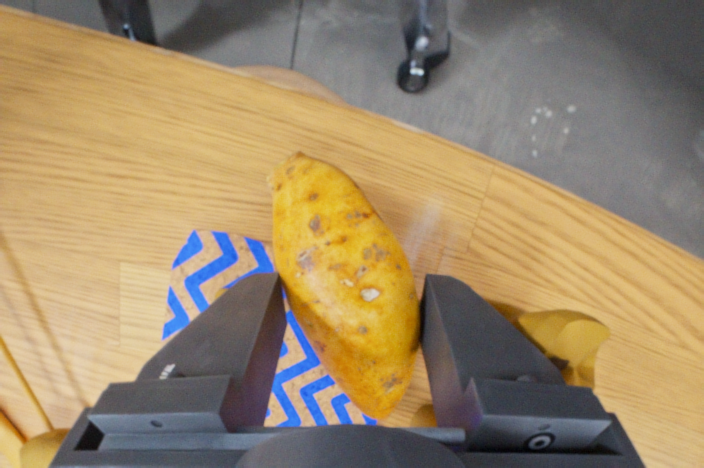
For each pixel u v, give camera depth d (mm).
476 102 649
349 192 99
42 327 151
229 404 74
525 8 571
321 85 277
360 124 121
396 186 132
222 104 115
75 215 130
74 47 104
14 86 107
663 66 613
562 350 97
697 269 148
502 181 131
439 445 58
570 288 153
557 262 147
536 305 157
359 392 134
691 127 666
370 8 569
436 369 107
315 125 120
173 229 136
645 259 146
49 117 113
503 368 87
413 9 480
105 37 105
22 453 147
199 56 594
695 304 157
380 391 132
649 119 660
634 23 580
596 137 679
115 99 112
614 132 674
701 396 182
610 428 75
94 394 169
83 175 123
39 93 109
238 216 135
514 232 141
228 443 72
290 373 165
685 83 627
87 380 165
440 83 632
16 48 102
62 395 168
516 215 138
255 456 58
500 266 148
